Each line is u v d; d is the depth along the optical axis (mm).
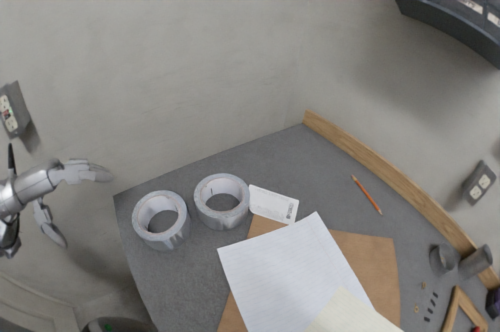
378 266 262
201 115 499
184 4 271
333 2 375
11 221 70
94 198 388
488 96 135
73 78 209
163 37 297
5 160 121
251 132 686
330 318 195
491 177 151
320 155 520
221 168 435
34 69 123
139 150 427
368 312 192
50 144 228
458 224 263
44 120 194
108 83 276
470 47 127
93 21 171
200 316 192
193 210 337
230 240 300
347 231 330
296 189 409
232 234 310
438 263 221
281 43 502
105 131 330
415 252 278
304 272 260
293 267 267
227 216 285
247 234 313
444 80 236
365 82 433
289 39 508
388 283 230
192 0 273
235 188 356
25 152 173
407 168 409
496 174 150
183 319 183
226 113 554
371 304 202
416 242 299
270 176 432
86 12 147
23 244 194
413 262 260
